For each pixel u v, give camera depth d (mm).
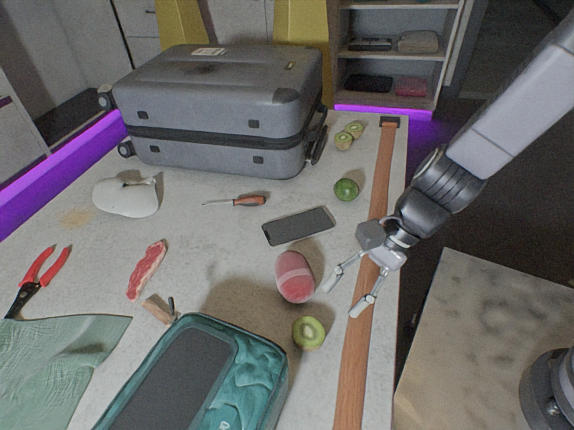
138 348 538
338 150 924
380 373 486
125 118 823
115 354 533
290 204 772
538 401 541
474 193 352
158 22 1742
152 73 811
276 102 687
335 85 2126
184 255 678
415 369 635
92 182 888
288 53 867
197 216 762
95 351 521
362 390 468
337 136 917
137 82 788
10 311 597
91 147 2187
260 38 2053
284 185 825
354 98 2147
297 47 901
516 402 584
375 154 898
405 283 1269
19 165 1775
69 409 475
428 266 1320
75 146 2164
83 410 475
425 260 1342
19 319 592
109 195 771
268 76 759
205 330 451
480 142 321
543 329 676
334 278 466
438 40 2066
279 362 422
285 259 584
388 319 547
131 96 773
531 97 282
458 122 2116
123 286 630
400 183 802
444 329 689
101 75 2518
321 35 1168
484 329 684
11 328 571
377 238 343
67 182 1909
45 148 1898
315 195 789
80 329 567
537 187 1618
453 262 811
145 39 2278
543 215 1480
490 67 2721
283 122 715
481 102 2291
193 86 746
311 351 500
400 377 626
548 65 265
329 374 489
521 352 645
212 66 814
